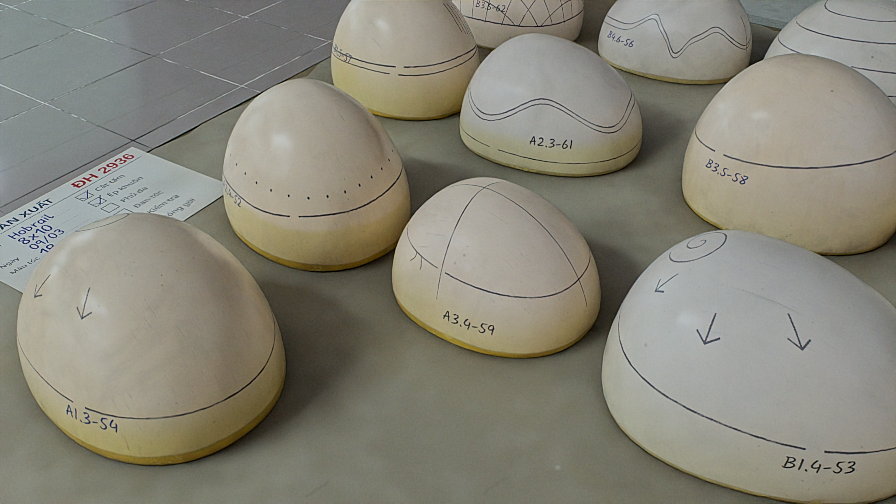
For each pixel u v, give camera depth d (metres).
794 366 0.488
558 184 0.813
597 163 0.814
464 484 0.533
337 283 0.697
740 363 0.495
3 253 0.737
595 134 0.802
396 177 0.713
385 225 0.707
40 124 2.518
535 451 0.553
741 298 0.503
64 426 0.557
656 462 0.544
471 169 0.838
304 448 0.558
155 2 3.321
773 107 0.691
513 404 0.586
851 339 0.491
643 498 0.522
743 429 0.500
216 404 0.538
